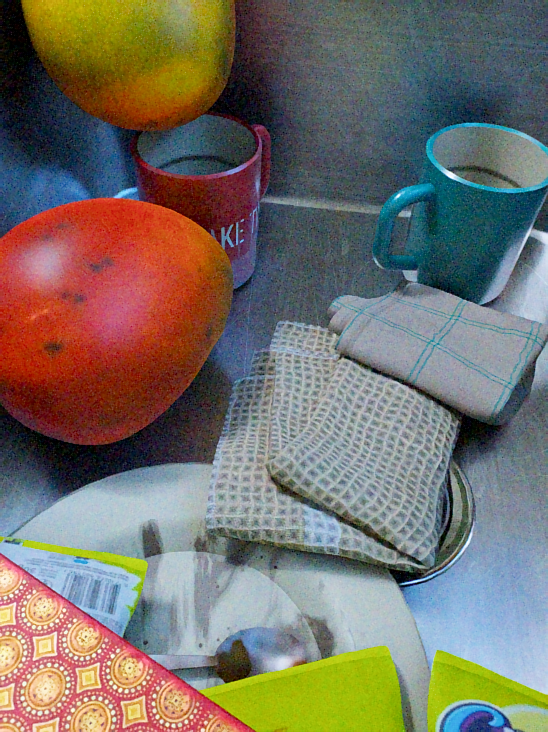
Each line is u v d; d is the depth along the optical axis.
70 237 0.279
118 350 0.273
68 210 0.296
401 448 0.316
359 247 0.467
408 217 0.495
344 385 0.341
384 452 0.312
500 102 0.430
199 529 0.298
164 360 0.288
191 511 0.301
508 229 0.375
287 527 0.275
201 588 0.287
